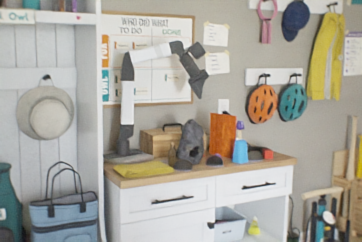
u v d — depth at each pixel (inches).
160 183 68.24
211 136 83.09
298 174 108.22
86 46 70.97
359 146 112.47
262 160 78.98
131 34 81.84
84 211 66.58
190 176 70.66
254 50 96.49
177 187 70.82
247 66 96.22
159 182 68.12
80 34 73.73
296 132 105.89
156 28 84.05
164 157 80.38
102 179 69.65
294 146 106.24
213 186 74.17
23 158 75.84
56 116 71.47
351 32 109.71
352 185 107.91
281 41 99.68
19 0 66.48
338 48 103.76
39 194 78.05
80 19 64.37
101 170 69.35
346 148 115.06
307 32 102.96
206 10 89.36
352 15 109.09
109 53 80.37
